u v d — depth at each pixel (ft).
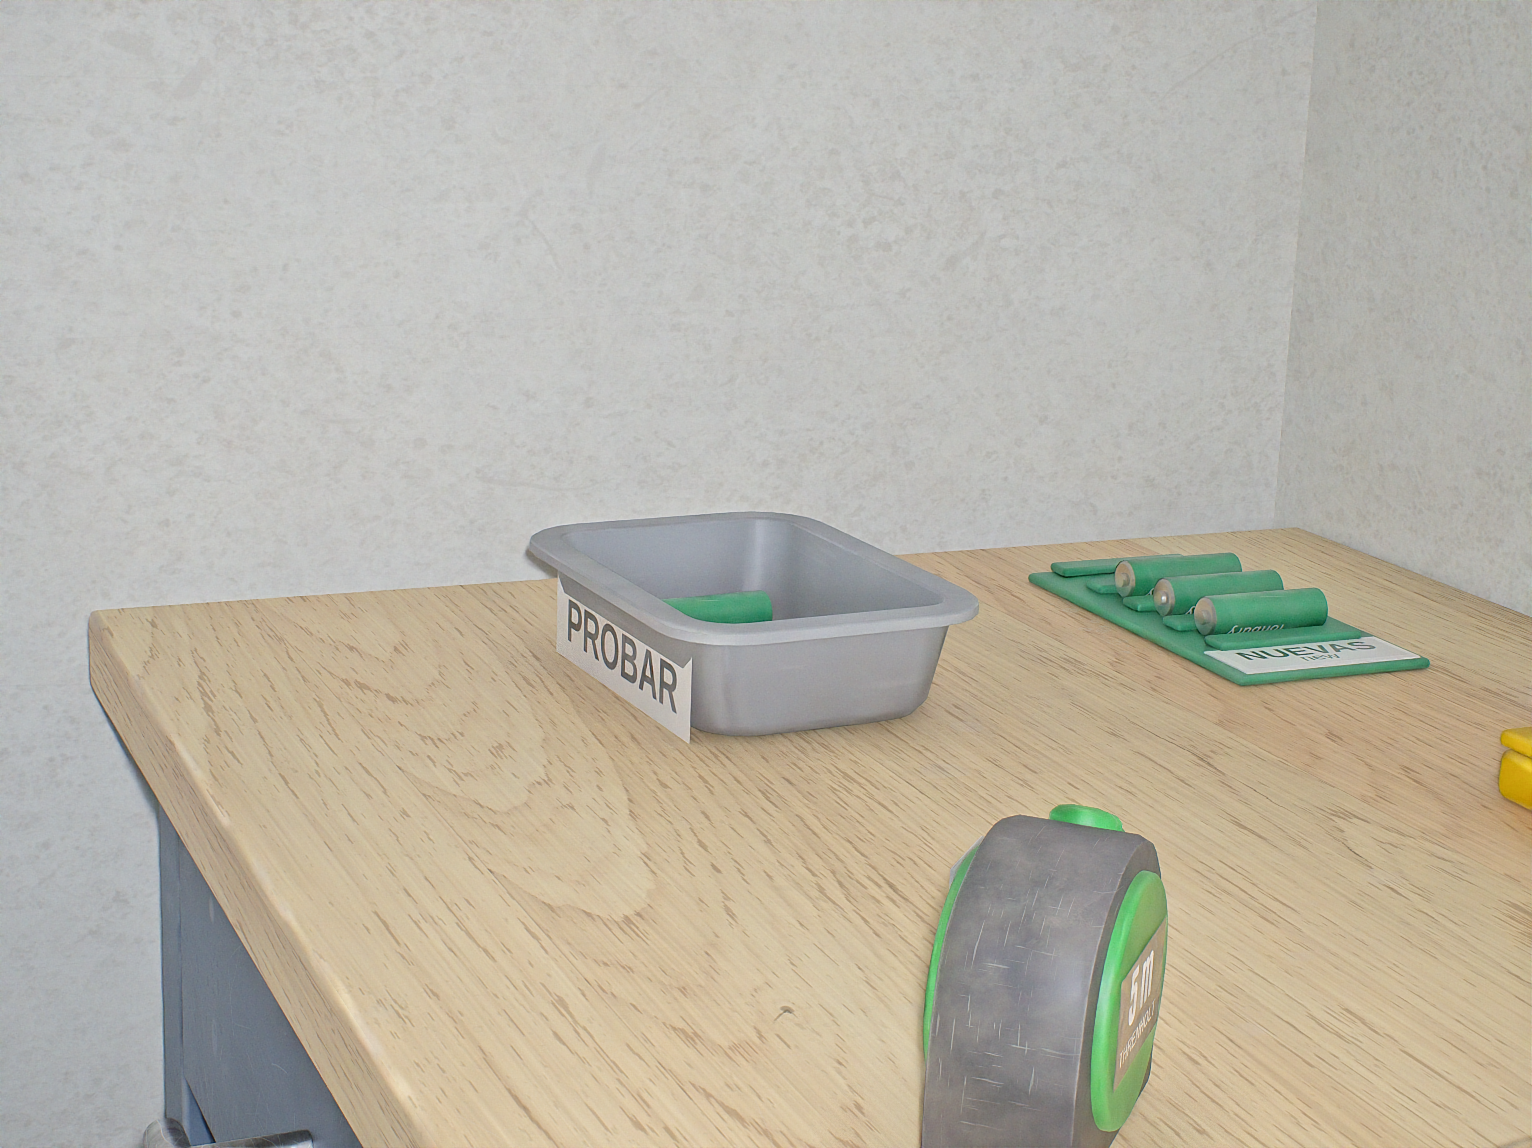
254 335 3.097
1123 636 3.064
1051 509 3.605
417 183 3.134
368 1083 1.894
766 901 2.189
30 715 3.097
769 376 3.383
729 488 3.398
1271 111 3.596
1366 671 2.936
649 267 3.280
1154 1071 1.888
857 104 3.342
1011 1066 1.644
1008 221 3.471
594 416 3.297
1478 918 2.211
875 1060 1.889
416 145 3.122
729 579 3.014
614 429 3.313
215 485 3.121
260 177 3.056
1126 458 3.634
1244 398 3.690
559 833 2.333
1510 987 2.066
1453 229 3.346
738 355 3.358
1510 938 2.168
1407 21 3.405
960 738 2.652
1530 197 3.205
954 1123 1.665
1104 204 3.524
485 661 2.863
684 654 2.590
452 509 3.250
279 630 2.956
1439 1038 1.963
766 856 2.295
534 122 3.174
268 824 2.329
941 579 2.763
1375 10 3.466
